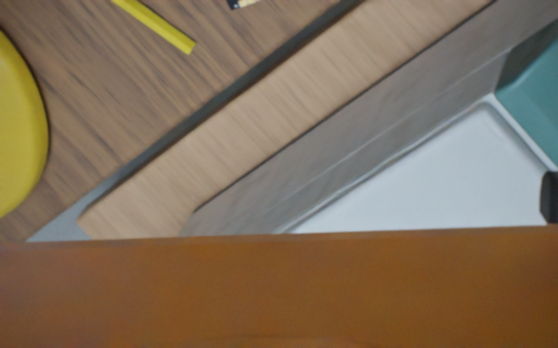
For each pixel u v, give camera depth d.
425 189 0.637
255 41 0.667
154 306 0.106
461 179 0.628
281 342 0.065
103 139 0.730
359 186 0.652
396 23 0.774
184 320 0.103
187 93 0.696
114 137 0.727
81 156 0.742
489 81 0.629
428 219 0.646
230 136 0.854
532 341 0.098
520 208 0.627
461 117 0.618
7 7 0.703
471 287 0.108
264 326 0.102
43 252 0.118
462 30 0.737
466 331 0.100
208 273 0.112
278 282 0.110
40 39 0.708
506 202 0.627
